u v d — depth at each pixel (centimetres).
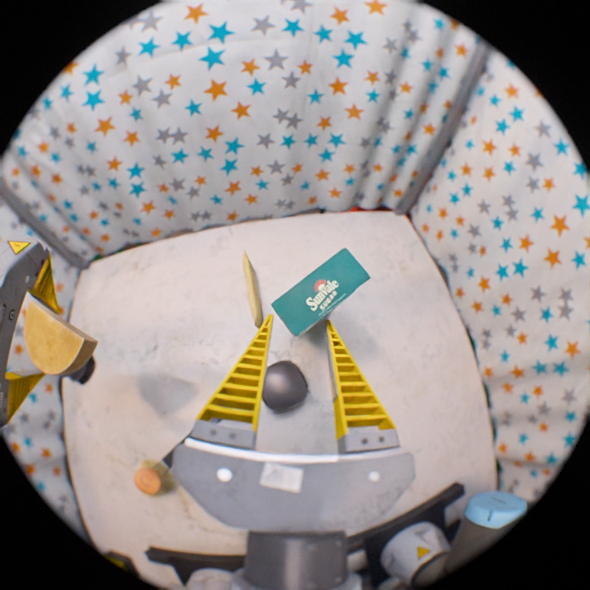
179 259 43.9
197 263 43.6
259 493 6.8
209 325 37.5
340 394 12.9
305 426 30.4
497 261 28.2
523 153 15.3
